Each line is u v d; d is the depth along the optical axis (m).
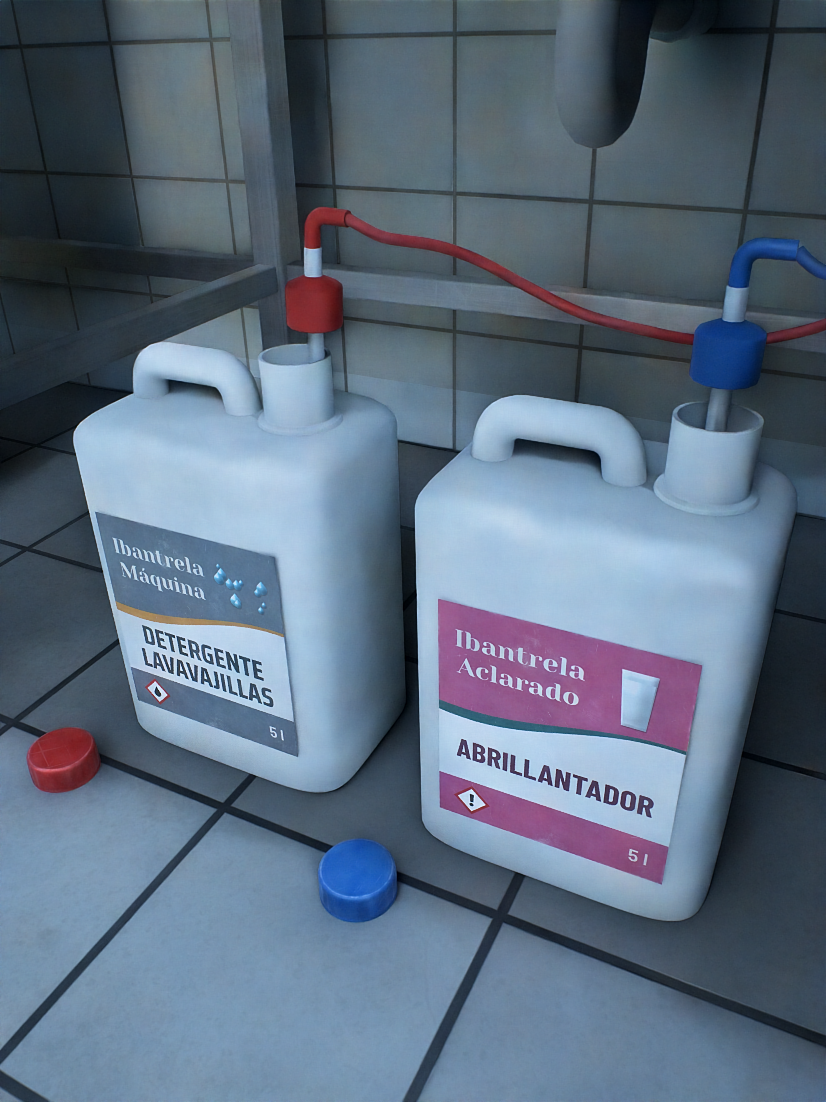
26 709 0.690
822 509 0.929
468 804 0.534
